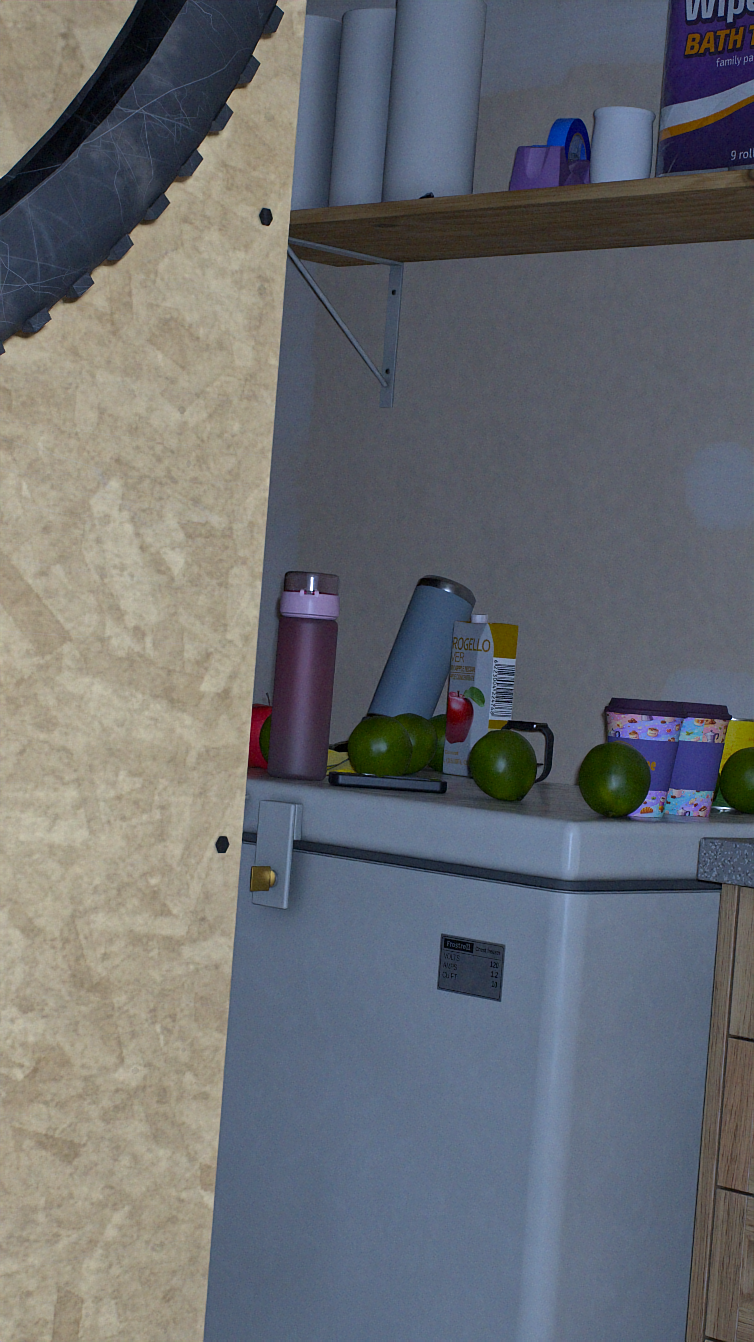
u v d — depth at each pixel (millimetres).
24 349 1039
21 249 932
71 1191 1083
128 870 1094
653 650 3347
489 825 2582
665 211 3116
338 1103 2715
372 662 3696
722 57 3104
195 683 1113
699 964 2658
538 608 3485
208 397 1108
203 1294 1138
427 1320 2614
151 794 1100
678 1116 2649
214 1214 2838
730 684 3260
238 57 1000
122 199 962
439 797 2747
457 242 3469
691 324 3329
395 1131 2657
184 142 984
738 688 3251
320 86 3547
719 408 3292
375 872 2693
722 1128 2512
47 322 950
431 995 2631
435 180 3362
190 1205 1130
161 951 1109
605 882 2564
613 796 2601
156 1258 1118
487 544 3554
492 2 3594
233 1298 2811
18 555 1043
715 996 2525
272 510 3853
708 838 2492
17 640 1046
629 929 2575
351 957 2711
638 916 2584
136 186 967
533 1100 2532
